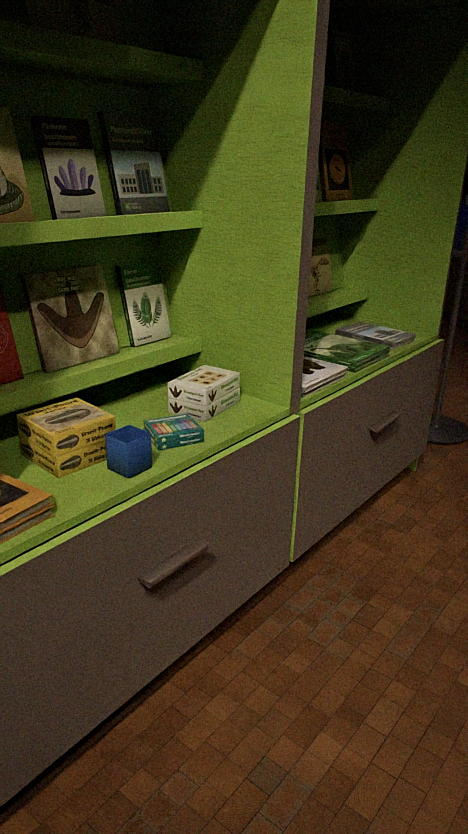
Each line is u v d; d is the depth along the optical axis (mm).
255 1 1168
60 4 1117
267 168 1260
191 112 1337
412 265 2049
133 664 1162
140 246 1469
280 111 1203
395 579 1680
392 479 2211
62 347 1292
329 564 1735
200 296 1481
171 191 1439
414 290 2070
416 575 1699
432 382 2091
